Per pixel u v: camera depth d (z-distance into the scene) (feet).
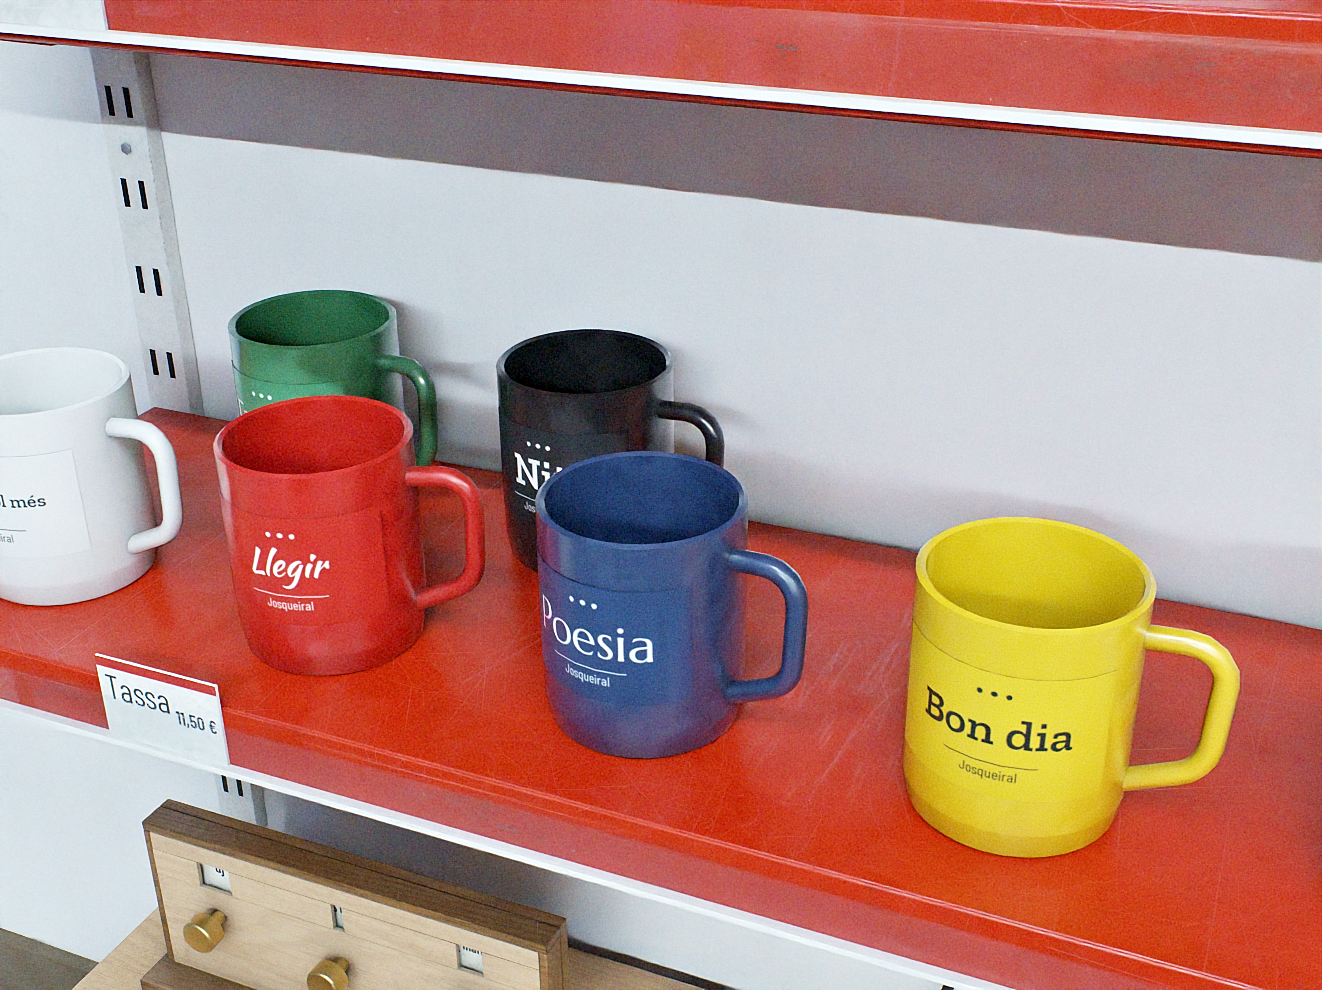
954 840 1.866
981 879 1.809
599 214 2.515
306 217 2.751
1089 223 2.208
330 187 2.704
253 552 2.116
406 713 2.114
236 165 2.765
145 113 2.754
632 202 2.482
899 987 2.955
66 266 3.031
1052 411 2.348
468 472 2.763
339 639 2.162
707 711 2.005
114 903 3.871
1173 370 2.248
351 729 2.083
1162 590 2.399
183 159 2.806
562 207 2.537
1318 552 2.276
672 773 1.991
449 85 2.525
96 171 2.900
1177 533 2.350
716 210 2.429
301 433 2.289
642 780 1.979
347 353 2.474
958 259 2.307
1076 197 2.200
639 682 1.952
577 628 1.947
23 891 4.010
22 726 3.715
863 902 1.819
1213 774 1.978
